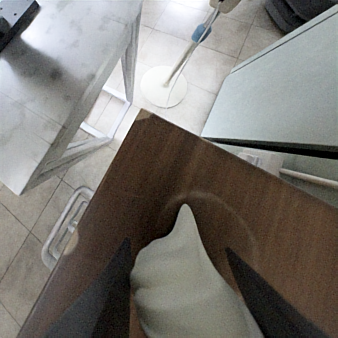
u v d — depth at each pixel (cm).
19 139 15.2
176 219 7.5
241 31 95.5
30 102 16.4
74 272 7.3
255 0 101.4
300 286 6.2
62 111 15.6
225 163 7.9
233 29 96.7
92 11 19.4
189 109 84.4
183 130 8.7
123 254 5.5
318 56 37.5
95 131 73.6
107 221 7.8
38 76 17.3
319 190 23.9
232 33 95.9
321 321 5.9
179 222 6.6
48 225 75.6
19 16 19.5
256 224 7.0
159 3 111.5
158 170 8.2
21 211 79.2
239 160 7.9
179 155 8.3
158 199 7.8
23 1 20.3
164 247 5.4
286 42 51.2
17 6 20.2
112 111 90.0
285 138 34.8
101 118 89.5
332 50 34.9
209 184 7.7
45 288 7.3
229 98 67.9
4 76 18.0
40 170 15.0
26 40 19.3
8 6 20.4
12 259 73.0
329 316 5.9
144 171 8.3
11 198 81.9
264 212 7.1
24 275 70.4
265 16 96.6
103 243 7.5
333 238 6.5
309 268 6.3
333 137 26.8
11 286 69.7
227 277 6.6
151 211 7.7
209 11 103.4
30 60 18.2
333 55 34.1
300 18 81.0
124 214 7.8
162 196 7.8
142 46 101.6
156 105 85.3
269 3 92.0
